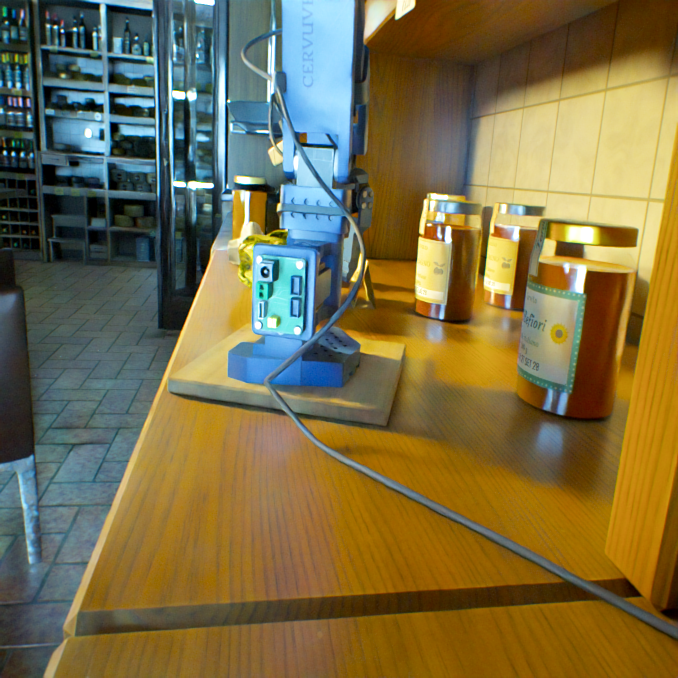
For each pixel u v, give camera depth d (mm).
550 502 284
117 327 4085
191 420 342
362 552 234
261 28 3571
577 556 243
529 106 835
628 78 618
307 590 211
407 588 216
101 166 6481
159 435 320
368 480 290
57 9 6067
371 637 191
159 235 3880
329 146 421
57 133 6327
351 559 230
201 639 185
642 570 215
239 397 368
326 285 420
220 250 1029
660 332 208
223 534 239
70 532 1839
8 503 1963
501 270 712
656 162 573
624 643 198
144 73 6351
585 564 238
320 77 402
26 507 1639
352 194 572
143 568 215
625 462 226
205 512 253
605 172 655
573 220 392
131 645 181
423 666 182
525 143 845
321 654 183
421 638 193
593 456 337
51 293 4906
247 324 518
